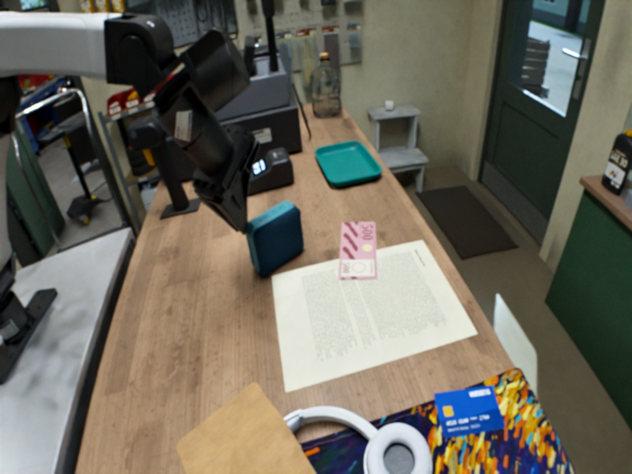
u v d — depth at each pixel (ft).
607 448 4.216
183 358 1.548
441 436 1.264
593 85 4.525
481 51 7.194
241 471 1.130
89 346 1.545
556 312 5.761
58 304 1.753
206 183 1.419
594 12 4.199
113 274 1.904
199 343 1.602
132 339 1.638
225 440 1.274
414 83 7.908
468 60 7.799
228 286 1.847
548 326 5.683
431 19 7.001
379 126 8.401
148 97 5.653
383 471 1.085
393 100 8.061
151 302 1.806
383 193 2.391
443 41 7.387
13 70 0.828
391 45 7.204
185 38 5.862
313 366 1.494
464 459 1.202
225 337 1.618
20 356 1.503
